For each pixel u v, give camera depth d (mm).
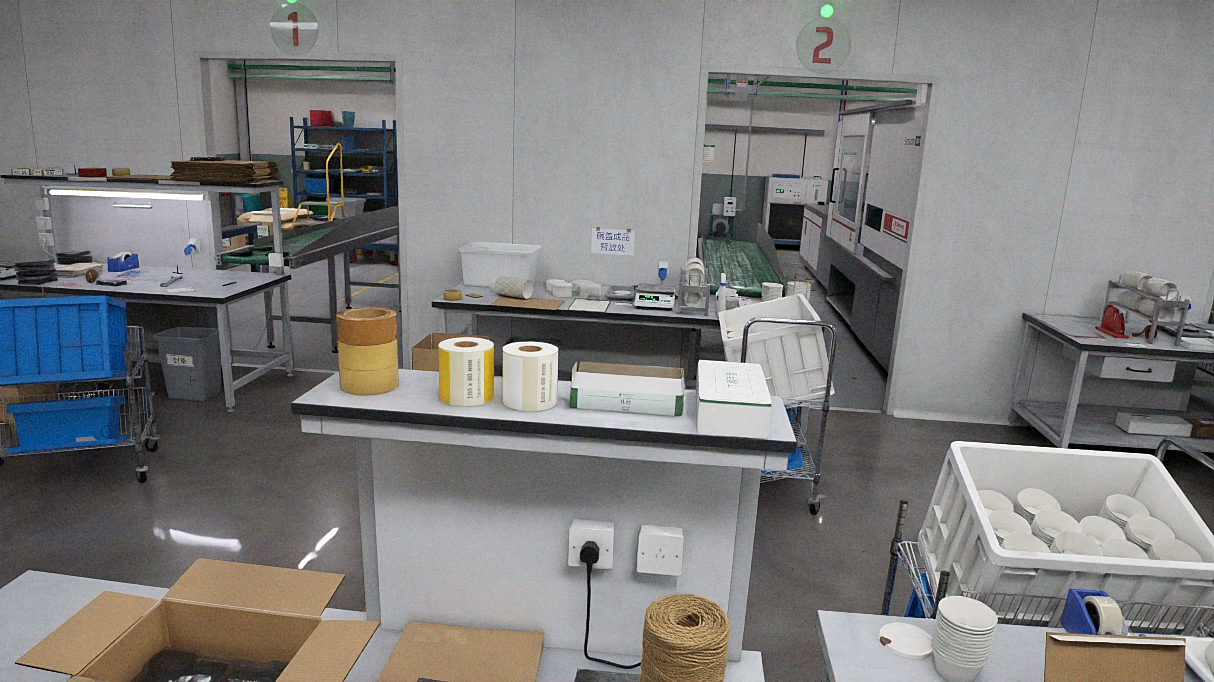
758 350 3663
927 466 4457
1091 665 1329
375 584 1679
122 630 1294
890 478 4275
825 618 1810
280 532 3412
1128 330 4632
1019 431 5082
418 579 1651
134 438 4036
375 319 1393
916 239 4971
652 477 1534
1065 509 2313
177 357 4849
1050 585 1930
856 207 7033
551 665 1608
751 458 1322
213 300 4565
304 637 1376
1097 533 2107
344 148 13801
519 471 1559
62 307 3518
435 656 1554
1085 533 2112
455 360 1362
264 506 3636
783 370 3678
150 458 4076
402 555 1638
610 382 1383
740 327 4060
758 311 4216
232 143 14140
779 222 13195
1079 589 1783
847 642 1723
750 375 1430
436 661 1539
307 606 1384
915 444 4784
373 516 1633
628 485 1544
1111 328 4508
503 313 4541
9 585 1755
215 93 13484
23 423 3633
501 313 4542
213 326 5533
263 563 3162
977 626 1620
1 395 4394
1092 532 2111
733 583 1594
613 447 1340
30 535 3249
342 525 3504
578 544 1542
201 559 1489
